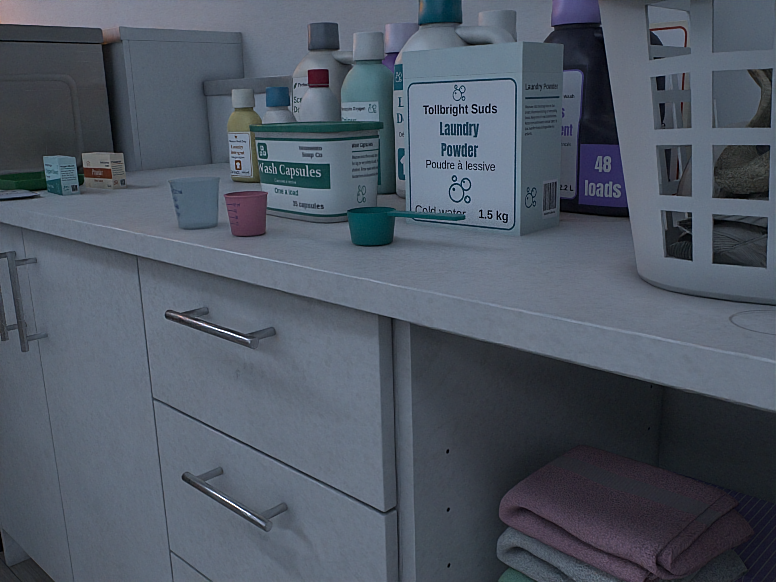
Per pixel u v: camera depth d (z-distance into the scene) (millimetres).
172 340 960
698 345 446
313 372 761
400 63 1099
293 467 829
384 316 683
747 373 428
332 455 765
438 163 867
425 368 703
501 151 807
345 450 748
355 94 1194
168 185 1465
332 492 777
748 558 842
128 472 1141
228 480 927
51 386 1306
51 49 1755
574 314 516
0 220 1254
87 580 1369
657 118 662
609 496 731
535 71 790
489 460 802
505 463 825
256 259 750
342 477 760
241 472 901
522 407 832
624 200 901
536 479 760
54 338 1251
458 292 585
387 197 1174
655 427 1095
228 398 889
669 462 1110
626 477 769
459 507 776
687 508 703
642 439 1070
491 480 810
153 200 1233
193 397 950
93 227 1003
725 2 743
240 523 927
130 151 1908
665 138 522
